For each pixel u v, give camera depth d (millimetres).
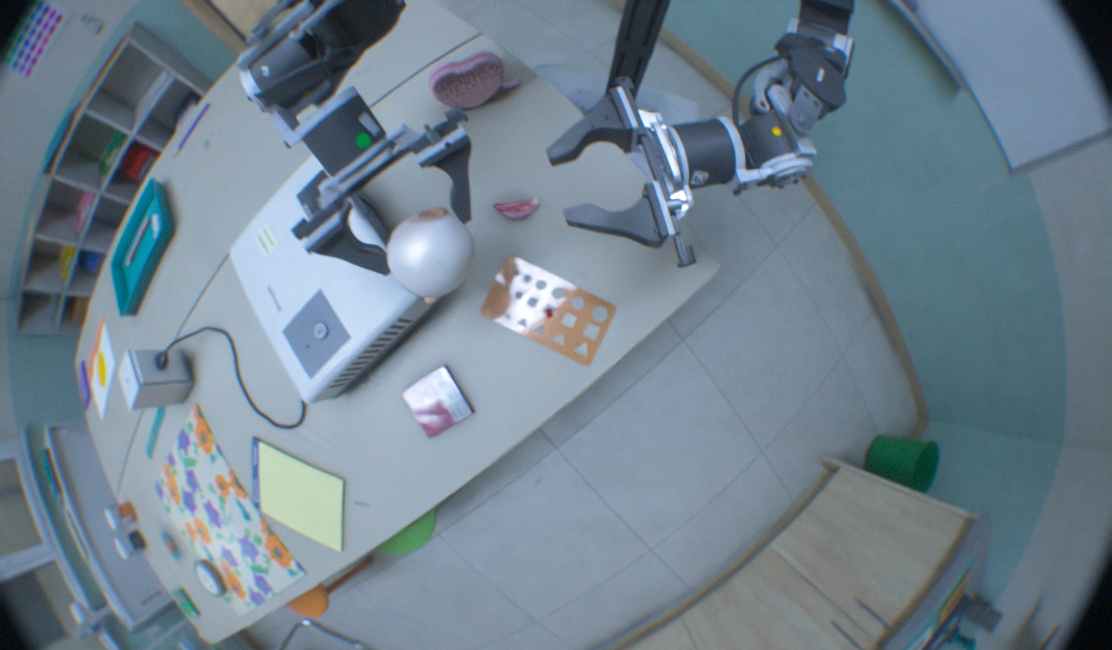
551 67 764
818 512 959
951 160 499
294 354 374
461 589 1176
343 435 467
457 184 262
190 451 462
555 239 476
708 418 1199
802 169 213
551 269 475
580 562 1180
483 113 484
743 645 707
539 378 470
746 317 1212
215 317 475
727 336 1209
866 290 1214
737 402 1200
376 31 198
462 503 1191
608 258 475
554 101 485
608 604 1171
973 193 473
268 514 454
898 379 1197
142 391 334
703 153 222
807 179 1193
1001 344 545
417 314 424
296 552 459
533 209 470
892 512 665
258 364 472
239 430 467
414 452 466
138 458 463
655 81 1249
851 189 1007
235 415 468
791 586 783
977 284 601
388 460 466
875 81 595
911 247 864
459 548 1184
